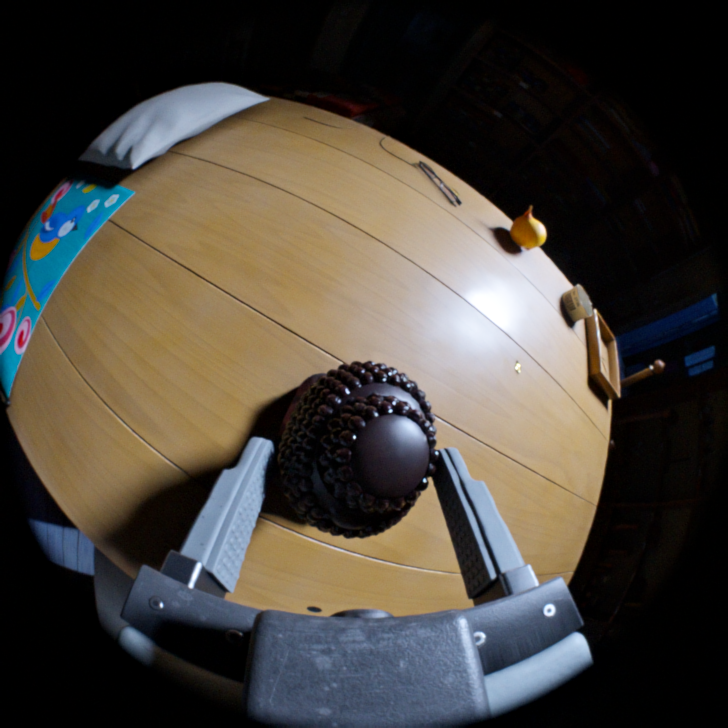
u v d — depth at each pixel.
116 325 0.186
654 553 0.498
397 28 0.812
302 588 0.190
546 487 0.329
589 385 0.451
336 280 0.287
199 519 0.062
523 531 0.294
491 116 1.224
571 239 1.537
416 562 0.235
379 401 0.110
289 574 0.192
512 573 0.050
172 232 0.230
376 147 0.398
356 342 0.276
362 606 0.201
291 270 0.271
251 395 0.228
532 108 0.948
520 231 0.412
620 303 1.881
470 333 0.337
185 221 0.238
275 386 0.237
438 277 0.343
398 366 0.286
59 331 0.145
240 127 0.307
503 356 0.351
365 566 0.218
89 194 0.171
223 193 0.265
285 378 0.242
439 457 0.113
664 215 0.792
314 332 0.263
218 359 0.224
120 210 0.202
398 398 0.128
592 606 0.671
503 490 0.297
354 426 0.099
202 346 0.221
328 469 0.098
